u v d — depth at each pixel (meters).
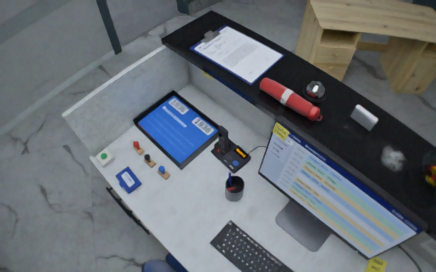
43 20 1.922
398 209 0.641
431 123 2.241
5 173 1.958
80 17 2.180
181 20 3.070
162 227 1.051
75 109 0.987
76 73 2.490
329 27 1.836
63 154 2.072
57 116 2.294
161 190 1.140
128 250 1.670
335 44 2.010
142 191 1.136
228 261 0.977
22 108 2.216
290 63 1.068
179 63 1.314
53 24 2.016
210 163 1.213
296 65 1.062
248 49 1.106
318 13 1.934
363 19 1.919
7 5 1.607
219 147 1.212
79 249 1.655
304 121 0.908
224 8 3.211
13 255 1.587
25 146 2.111
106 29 2.459
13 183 1.910
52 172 1.978
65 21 2.088
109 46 2.628
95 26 2.359
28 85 2.146
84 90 2.466
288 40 2.855
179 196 1.126
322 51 2.049
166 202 1.110
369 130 0.881
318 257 0.976
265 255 0.968
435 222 0.693
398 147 0.847
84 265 1.597
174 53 1.242
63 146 2.115
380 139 0.866
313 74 1.035
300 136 0.774
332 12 1.952
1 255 1.575
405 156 0.827
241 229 1.029
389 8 2.054
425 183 0.768
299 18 3.109
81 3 2.103
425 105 2.365
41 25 1.934
